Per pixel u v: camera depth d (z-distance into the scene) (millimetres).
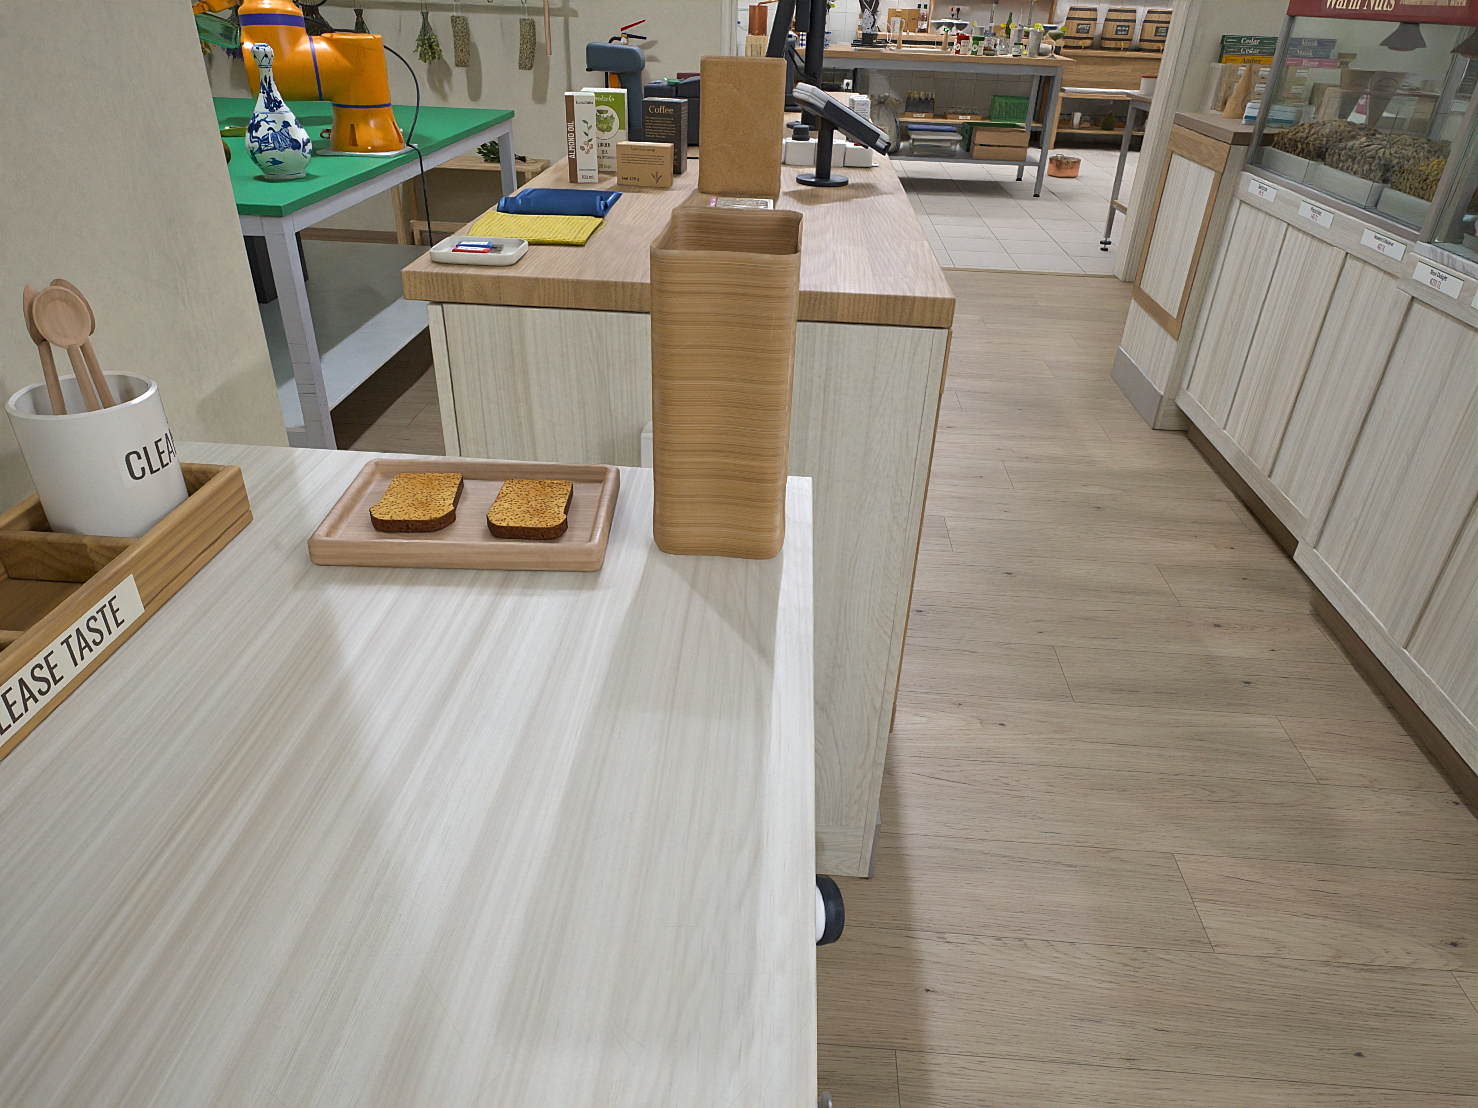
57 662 419
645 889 348
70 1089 280
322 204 2294
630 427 1158
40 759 394
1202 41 4276
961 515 2597
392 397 3184
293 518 574
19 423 463
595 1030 301
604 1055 294
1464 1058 1296
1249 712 1914
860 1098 1222
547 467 611
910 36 8473
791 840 370
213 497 528
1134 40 8955
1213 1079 1259
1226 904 1504
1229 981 1386
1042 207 6436
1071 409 3292
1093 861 1570
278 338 2940
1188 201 2996
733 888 350
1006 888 1517
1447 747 1783
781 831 374
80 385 474
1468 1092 1255
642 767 402
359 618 488
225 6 2880
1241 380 2674
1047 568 2371
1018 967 1394
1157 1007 1346
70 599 431
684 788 392
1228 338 2769
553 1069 289
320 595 504
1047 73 6365
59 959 316
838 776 1420
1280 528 2516
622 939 330
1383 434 1949
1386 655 1888
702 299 476
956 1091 1234
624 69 1727
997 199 6629
